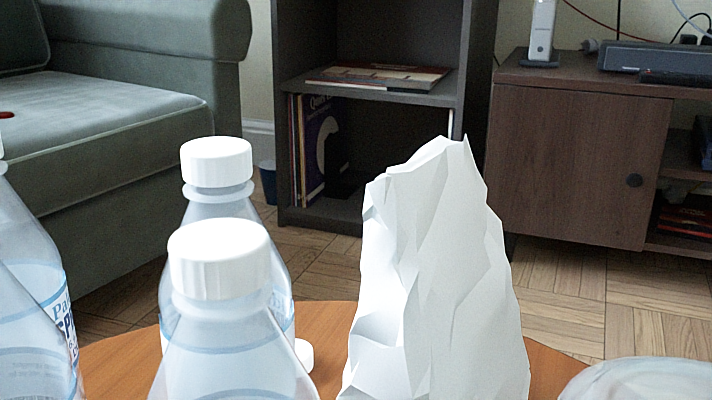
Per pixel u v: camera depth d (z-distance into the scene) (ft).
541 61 4.864
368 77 5.589
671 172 4.570
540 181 4.799
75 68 5.533
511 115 4.698
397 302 1.072
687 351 4.232
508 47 6.120
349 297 4.793
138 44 5.007
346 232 5.769
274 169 6.484
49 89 4.679
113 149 3.968
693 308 4.726
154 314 4.540
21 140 3.604
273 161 6.460
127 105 4.335
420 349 1.083
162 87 5.086
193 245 0.640
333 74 5.685
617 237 4.751
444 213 1.157
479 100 5.598
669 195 5.421
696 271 5.254
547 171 4.754
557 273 5.186
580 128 4.564
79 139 3.823
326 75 5.640
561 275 5.156
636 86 4.342
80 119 3.993
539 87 4.586
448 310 1.105
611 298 4.839
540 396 1.477
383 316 1.097
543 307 4.706
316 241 5.655
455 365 1.118
